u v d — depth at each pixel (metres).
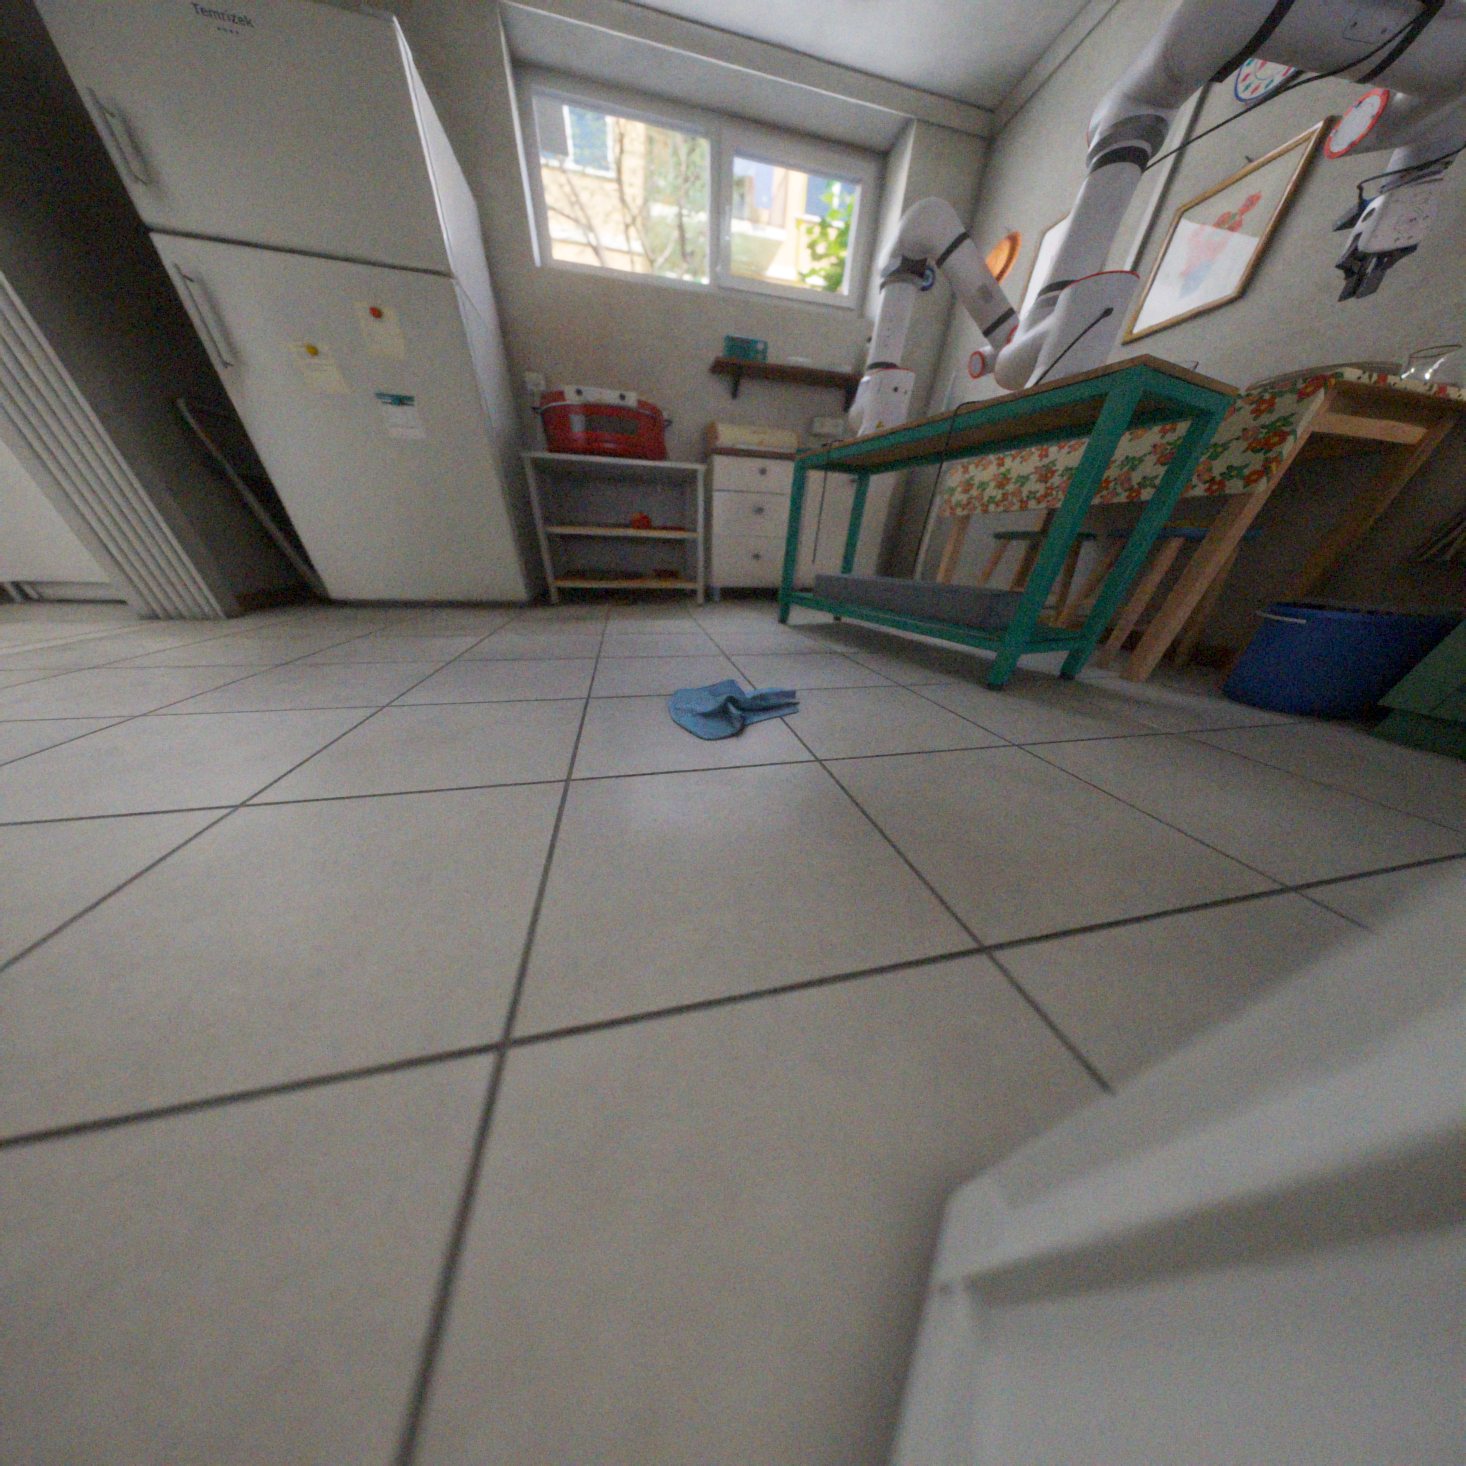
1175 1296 0.093
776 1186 0.204
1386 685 0.809
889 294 1.172
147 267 1.353
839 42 1.502
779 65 1.559
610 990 0.291
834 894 0.379
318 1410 0.149
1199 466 0.880
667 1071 0.247
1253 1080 0.097
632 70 1.599
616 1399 0.152
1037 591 0.837
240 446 1.627
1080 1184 0.140
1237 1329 0.079
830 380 2.066
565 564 2.326
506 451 1.683
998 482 1.350
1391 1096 0.073
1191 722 0.817
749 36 1.494
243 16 0.978
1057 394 0.742
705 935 0.334
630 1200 0.198
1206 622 1.262
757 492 2.038
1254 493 0.841
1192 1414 0.080
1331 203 0.982
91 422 1.124
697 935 0.334
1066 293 0.773
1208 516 1.237
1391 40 0.616
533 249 1.698
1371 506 0.924
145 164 1.057
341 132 1.089
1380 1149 0.060
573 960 0.311
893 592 1.234
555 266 1.887
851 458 1.374
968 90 1.642
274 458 1.402
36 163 1.105
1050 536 0.796
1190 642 1.180
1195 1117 0.108
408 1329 0.164
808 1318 0.170
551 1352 0.161
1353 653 0.794
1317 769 0.646
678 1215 0.195
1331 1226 0.068
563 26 1.470
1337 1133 0.078
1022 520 1.815
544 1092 0.236
